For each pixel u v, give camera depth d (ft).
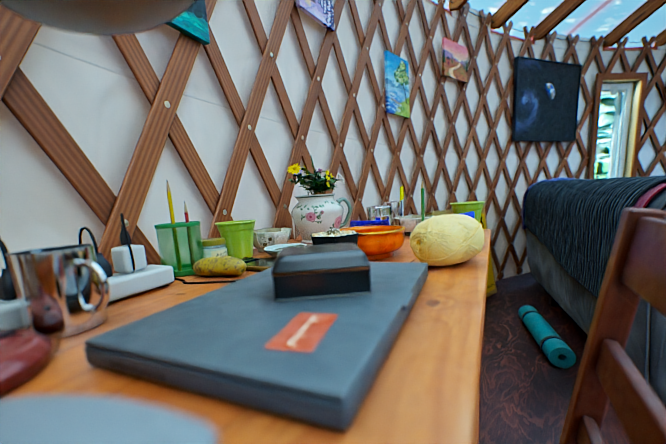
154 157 2.348
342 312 0.923
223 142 3.157
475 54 8.235
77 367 0.869
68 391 0.753
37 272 1.041
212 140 3.028
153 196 2.475
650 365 3.592
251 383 0.626
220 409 0.648
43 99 1.750
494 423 4.002
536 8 8.746
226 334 0.820
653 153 11.445
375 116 6.005
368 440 0.539
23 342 0.879
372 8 5.731
